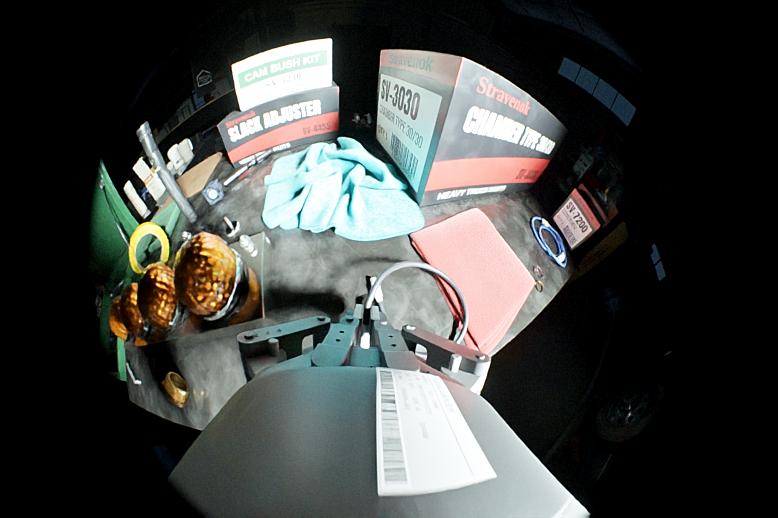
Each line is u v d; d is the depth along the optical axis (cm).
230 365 12.8
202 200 23.8
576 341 115.3
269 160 31.3
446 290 21.2
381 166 26.2
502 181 30.6
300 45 15.8
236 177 26.5
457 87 12.4
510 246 27.0
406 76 17.8
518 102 14.8
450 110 14.8
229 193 25.3
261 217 23.3
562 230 31.9
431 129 18.5
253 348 5.6
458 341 17.7
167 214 19.7
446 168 22.6
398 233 24.5
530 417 81.0
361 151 27.6
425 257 22.6
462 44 335.2
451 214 28.3
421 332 10.3
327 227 22.3
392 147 29.8
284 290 18.7
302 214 22.1
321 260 21.3
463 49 355.6
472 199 31.4
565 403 82.2
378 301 19.1
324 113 30.7
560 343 114.0
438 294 21.2
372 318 12.0
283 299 18.2
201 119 104.3
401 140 26.0
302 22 164.1
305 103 26.7
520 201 35.2
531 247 28.0
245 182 27.1
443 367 7.8
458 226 25.8
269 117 25.0
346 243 23.0
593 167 108.0
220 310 12.2
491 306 20.4
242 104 19.4
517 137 20.8
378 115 30.6
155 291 7.0
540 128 19.8
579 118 312.1
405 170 28.2
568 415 74.5
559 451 54.1
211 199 23.2
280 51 14.7
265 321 15.2
